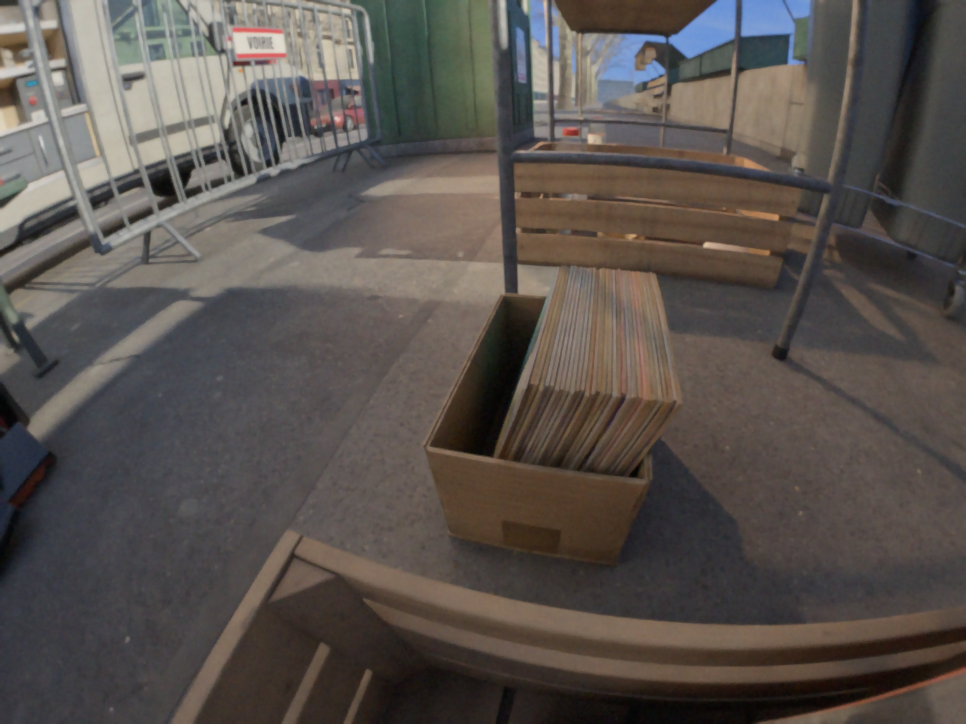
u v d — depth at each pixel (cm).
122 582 25.8
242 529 33.0
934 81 41.3
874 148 58.2
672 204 96.4
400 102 241.3
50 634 18.8
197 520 33.3
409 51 218.1
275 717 10.3
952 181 47.6
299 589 11.4
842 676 10.5
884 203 72.2
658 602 26.4
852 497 30.3
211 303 78.5
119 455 40.2
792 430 39.2
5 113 105.2
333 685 14.5
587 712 19.7
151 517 32.9
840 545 26.6
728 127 89.1
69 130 131.5
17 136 102.1
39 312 95.9
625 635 9.7
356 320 66.3
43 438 41.7
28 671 15.1
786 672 11.6
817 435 38.0
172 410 48.1
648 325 27.6
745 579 26.5
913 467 31.0
